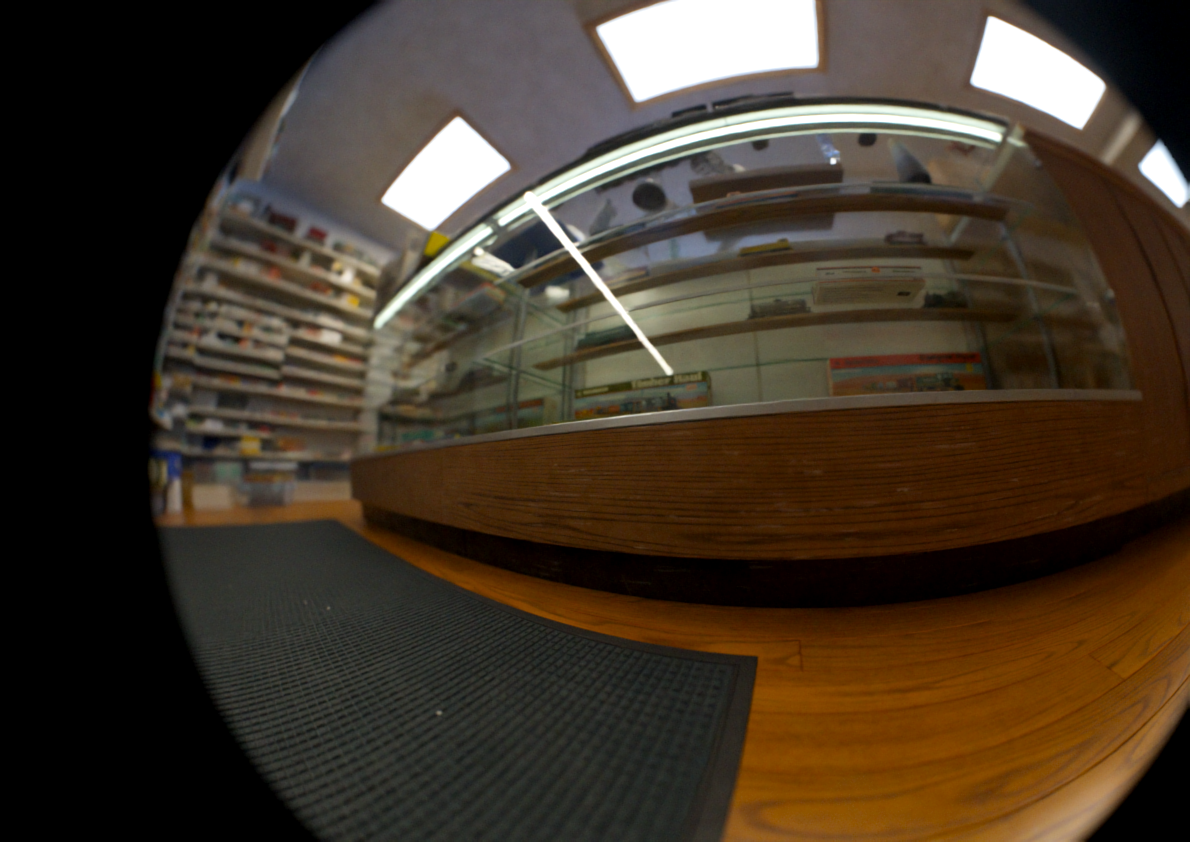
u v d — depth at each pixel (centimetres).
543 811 7.9
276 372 87.0
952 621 24.2
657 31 66.2
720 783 11.4
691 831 7.9
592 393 85.3
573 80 90.6
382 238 156.6
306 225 76.4
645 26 62.0
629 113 123.5
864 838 5.9
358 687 11.0
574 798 9.3
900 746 11.5
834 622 30.4
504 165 141.6
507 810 7.2
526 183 165.6
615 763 12.6
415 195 132.5
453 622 27.2
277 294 71.9
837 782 10.2
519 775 10.0
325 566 30.0
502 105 92.6
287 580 19.3
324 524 57.7
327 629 15.4
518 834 5.8
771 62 86.6
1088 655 9.1
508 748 11.9
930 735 11.4
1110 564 17.9
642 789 10.7
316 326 113.5
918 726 12.7
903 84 79.6
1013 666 13.8
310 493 106.4
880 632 26.3
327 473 136.5
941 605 28.2
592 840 6.7
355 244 133.0
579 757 12.7
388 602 27.1
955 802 5.6
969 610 25.0
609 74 91.7
